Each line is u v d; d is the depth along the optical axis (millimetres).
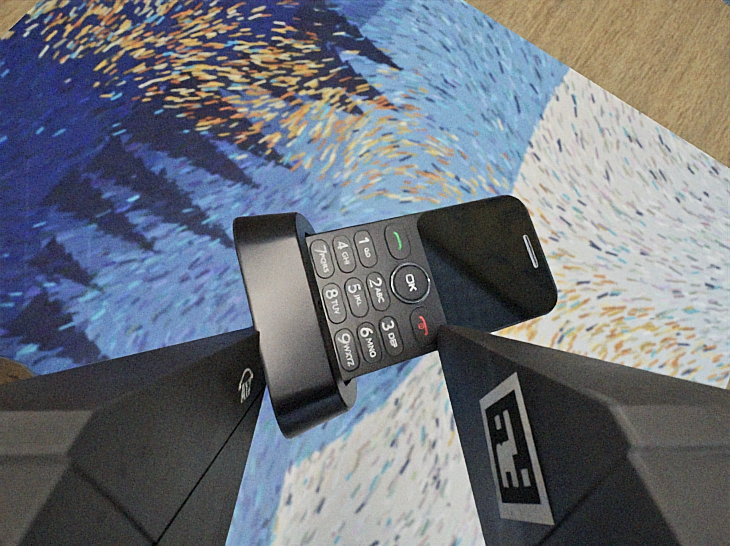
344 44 319
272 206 287
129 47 300
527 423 64
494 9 340
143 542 52
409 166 304
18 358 252
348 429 263
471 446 96
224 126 295
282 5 320
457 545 256
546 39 340
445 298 142
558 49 339
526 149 317
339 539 250
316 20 320
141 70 297
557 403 55
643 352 294
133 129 288
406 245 143
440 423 270
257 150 294
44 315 258
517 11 342
